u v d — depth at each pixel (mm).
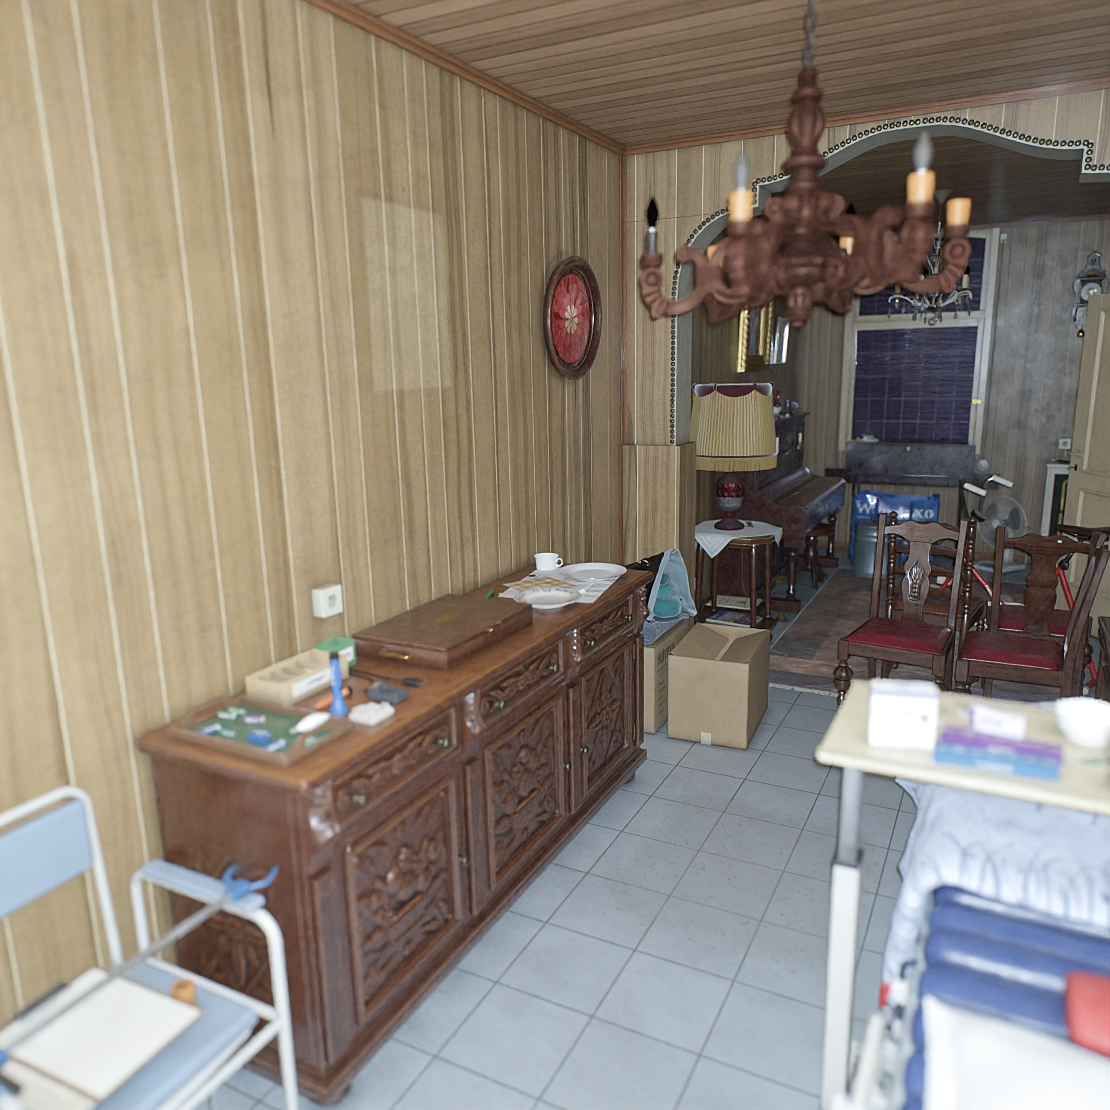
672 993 2448
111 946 1920
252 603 2339
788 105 3508
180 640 2142
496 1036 2306
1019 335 6996
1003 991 1465
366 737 2006
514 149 3310
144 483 2016
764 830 3277
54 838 1780
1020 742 1584
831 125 3713
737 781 3659
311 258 2424
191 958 2167
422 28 2620
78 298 1840
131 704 2036
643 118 3648
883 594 6425
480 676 2397
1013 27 2725
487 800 2566
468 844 2489
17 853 1714
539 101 3377
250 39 2178
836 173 4845
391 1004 2235
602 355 4161
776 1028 2314
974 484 7334
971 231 7054
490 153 3168
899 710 1612
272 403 2341
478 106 3076
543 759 2887
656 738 4089
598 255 4030
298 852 1900
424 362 2923
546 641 2722
